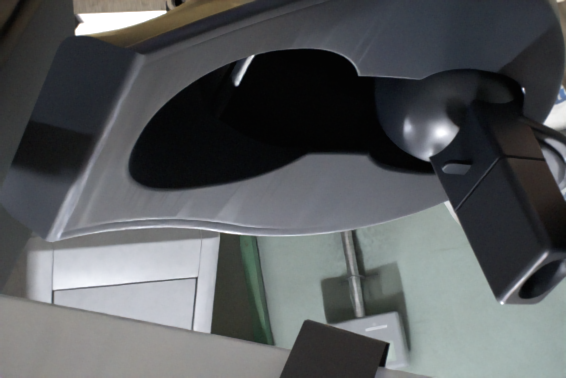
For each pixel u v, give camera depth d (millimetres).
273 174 158
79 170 130
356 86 194
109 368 84
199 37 123
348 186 168
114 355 84
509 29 150
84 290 1990
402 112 161
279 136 183
